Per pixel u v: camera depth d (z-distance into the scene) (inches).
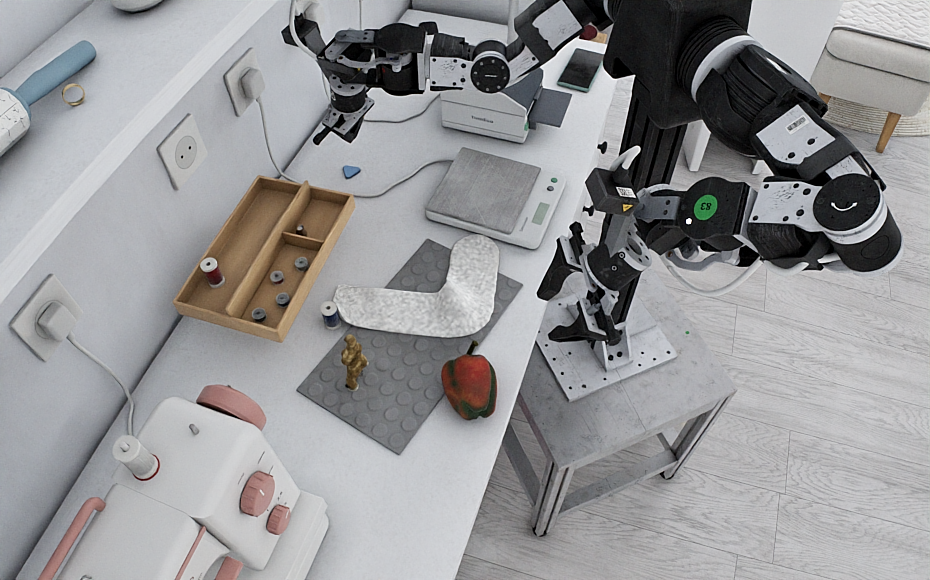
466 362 35.12
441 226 44.94
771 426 67.38
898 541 59.29
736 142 26.41
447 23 60.53
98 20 25.97
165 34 24.99
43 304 29.31
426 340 39.28
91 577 20.42
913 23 84.15
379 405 36.71
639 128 34.75
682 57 28.10
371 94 53.91
